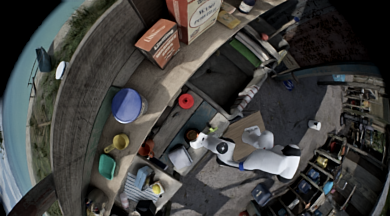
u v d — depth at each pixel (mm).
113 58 195
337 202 1122
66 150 212
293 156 447
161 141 965
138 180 851
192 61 334
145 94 365
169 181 1008
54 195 192
